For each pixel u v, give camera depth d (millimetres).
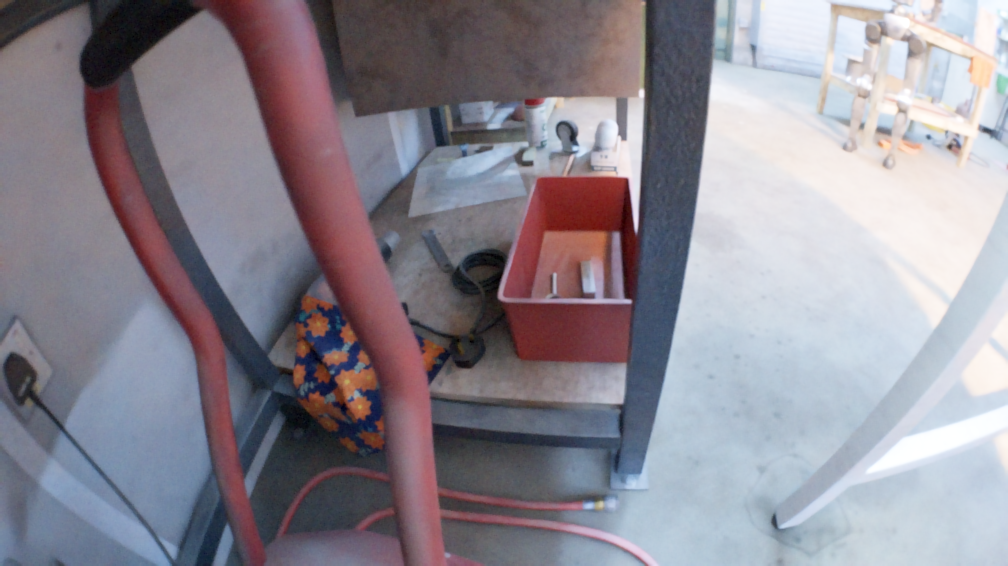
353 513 500
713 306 869
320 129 86
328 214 97
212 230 466
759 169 1462
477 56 655
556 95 699
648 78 223
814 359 728
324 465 563
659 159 252
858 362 707
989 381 592
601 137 1016
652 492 548
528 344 539
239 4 56
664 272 312
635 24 605
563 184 764
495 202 950
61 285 172
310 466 557
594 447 510
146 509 246
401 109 723
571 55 649
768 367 724
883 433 280
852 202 1262
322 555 177
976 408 550
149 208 115
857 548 415
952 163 1757
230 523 150
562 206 793
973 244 1043
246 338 479
